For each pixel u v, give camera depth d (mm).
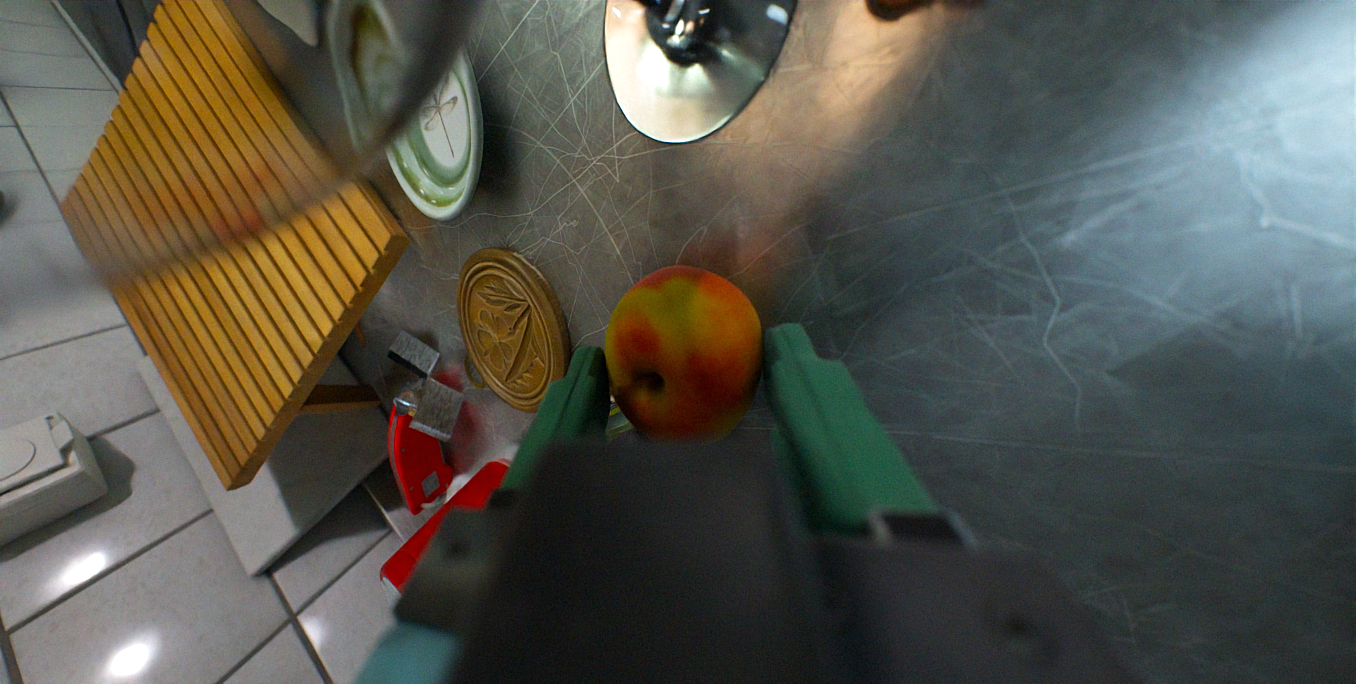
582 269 186
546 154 174
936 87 93
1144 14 73
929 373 115
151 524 369
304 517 392
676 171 140
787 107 113
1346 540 80
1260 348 78
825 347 130
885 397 124
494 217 212
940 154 97
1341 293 71
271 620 357
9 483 315
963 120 92
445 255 257
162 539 366
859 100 103
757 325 113
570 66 151
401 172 219
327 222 272
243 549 370
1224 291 79
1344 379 74
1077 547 108
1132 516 99
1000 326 101
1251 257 75
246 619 351
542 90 163
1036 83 84
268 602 364
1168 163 77
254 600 361
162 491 388
